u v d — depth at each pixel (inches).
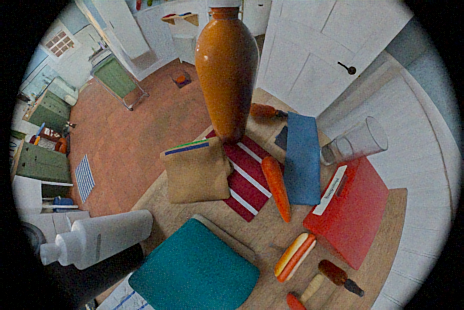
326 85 27.68
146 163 45.50
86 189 37.56
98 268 2.74
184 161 8.83
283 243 7.96
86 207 34.35
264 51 36.18
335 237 5.25
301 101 40.42
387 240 4.90
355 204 5.97
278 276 5.91
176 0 30.04
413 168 5.79
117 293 4.45
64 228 16.83
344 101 30.85
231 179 9.64
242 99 5.16
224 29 2.46
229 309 3.35
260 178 9.73
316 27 17.32
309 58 25.95
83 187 37.63
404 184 6.32
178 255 4.37
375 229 5.12
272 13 21.74
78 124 53.61
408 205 4.88
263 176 9.80
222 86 4.14
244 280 4.39
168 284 3.80
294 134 11.20
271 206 9.08
